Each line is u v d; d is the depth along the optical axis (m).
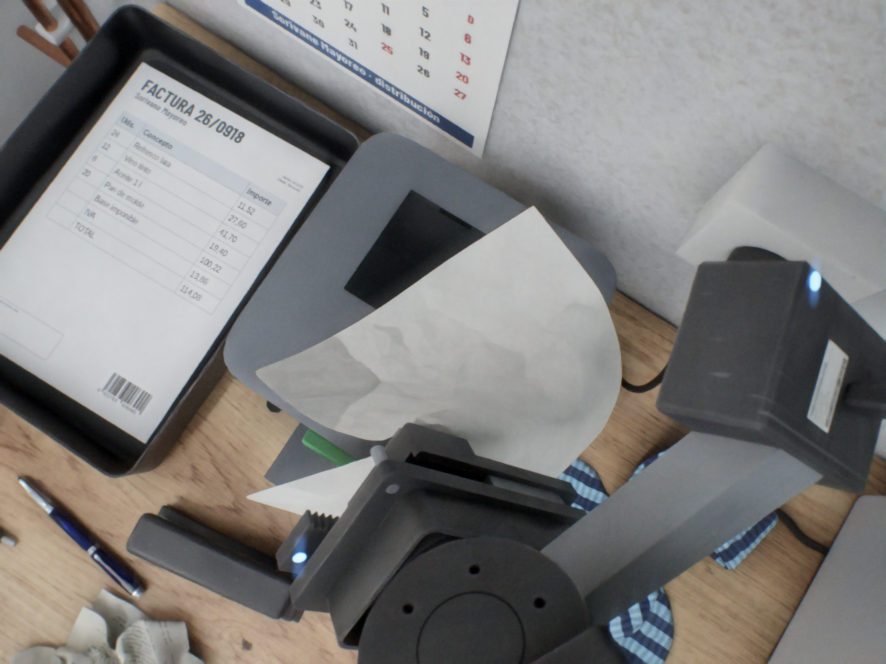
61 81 0.610
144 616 0.571
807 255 0.362
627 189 0.487
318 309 0.461
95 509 0.591
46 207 0.630
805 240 0.356
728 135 0.381
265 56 0.666
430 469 0.257
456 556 0.188
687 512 0.204
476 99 0.500
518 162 0.547
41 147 0.630
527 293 0.460
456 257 0.464
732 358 0.190
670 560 0.218
